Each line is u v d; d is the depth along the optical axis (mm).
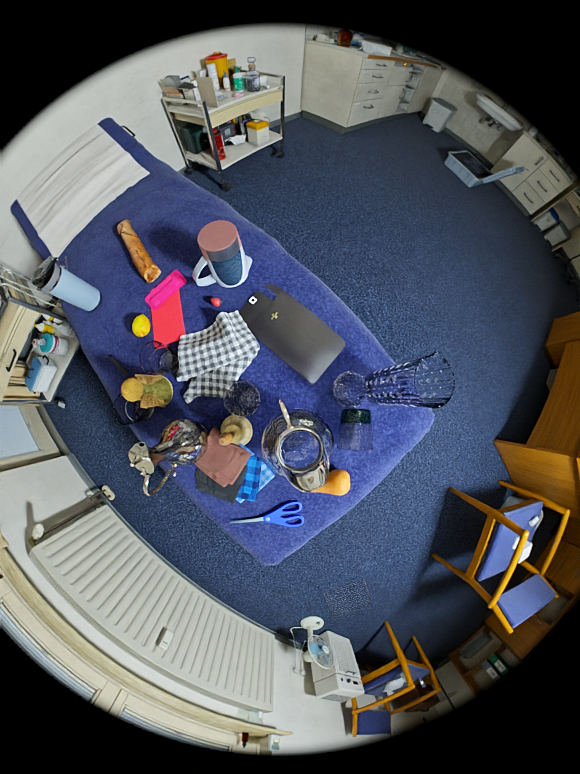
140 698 309
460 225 1295
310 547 1214
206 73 564
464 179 1284
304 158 1312
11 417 958
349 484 541
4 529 465
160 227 620
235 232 438
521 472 1058
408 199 1299
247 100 683
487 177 1052
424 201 1300
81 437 1236
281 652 1017
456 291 1271
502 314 1268
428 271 1275
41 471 902
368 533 1216
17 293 631
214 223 439
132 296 612
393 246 1281
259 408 598
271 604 1196
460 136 1284
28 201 470
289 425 414
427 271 1275
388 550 1211
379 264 1275
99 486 1225
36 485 809
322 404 599
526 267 1288
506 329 1263
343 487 525
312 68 735
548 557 560
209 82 472
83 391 1247
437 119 1175
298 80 893
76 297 498
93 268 615
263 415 597
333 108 1087
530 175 852
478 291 1273
